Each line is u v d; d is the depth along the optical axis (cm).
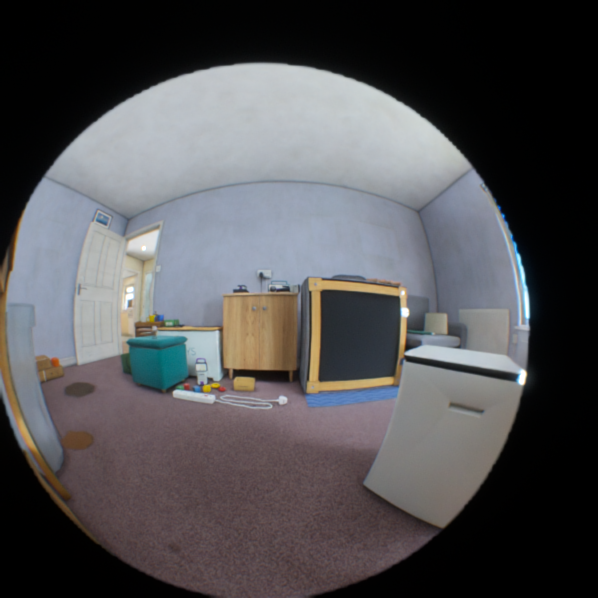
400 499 19.0
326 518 25.1
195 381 146.9
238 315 147.4
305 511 29.6
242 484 42.9
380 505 22.7
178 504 28.8
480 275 62.8
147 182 132.8
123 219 190.9
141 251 361.7
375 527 14.9
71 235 95.3
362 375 117.9
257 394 125.2
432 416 21.4
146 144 66.1
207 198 187.4
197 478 42.9
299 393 125.3
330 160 119.0
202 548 14.1
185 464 49.1
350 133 65.9
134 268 397.8
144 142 61.6
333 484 39.2
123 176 99.1
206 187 179.9
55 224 57.0
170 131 61.6
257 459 57.0
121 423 63.3
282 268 184.8
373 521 17.6
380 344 114.7
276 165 142.5
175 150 93.7
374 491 29.1
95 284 160.2
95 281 159.2
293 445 65.7
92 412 61.1
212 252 191.8
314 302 116.5
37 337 65.5
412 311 137.5
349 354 118.2
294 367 145.3
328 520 24.1
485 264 48.7
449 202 70.2
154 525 16.8
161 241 198.5
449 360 20.0
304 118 60.9
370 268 172.8
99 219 136.7
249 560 12.0
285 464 53.5
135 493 26.2
